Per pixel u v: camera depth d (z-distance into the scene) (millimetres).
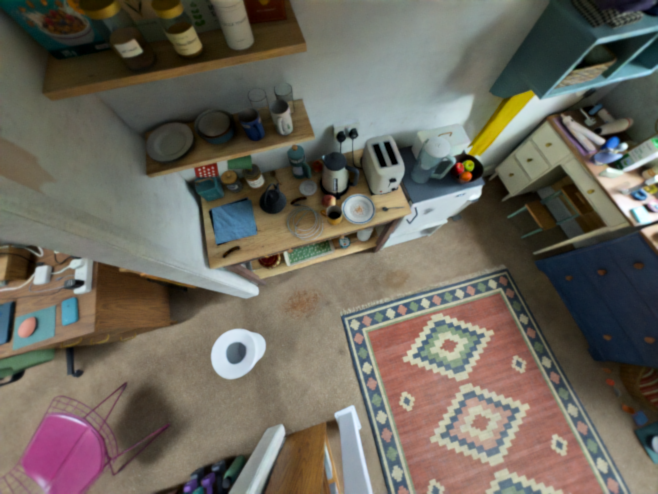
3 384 1322
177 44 562
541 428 1644
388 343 1832
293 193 1313
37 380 1756
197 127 878
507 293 1960
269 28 641
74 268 1241
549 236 2139
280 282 2001
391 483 1544
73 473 1244
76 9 531
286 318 1902
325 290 1977
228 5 524
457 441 1620
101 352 1820
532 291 1971
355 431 1370
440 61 1033
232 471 1434
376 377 1752
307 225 1246
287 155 1299
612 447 1612
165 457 1598
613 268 1528
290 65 867
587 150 1533
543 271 1994
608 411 1682
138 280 1577
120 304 1390
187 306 1936
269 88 924
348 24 800
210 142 871
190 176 1235
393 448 1607
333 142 1309
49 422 1277
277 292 1973
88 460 1246
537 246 2106
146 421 1667
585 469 1567
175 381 1751
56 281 1267
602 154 1440
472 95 1285
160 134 904
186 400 1710
